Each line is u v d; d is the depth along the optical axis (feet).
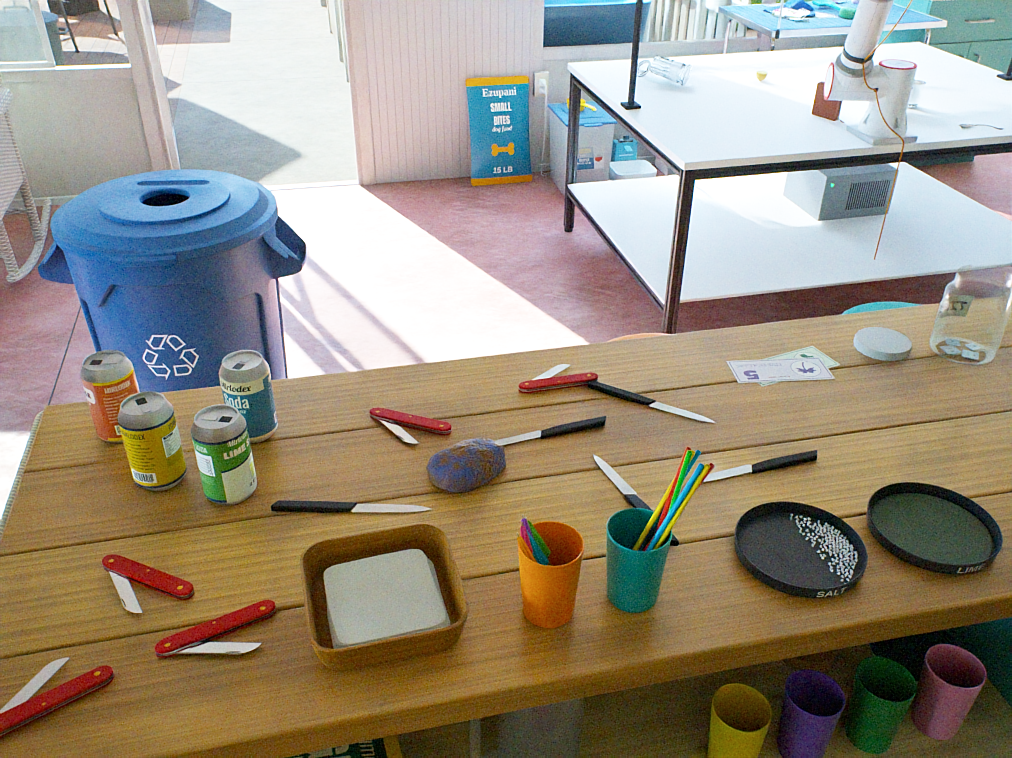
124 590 3.435
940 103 11.047
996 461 4.192
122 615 3.361
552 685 3.146
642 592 3.319
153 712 3.013
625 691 4.695
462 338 11.079
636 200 12.861
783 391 4.660
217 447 3.682
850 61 9.373
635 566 3.236
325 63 22.025
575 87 12.630
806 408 4.533
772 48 13.747
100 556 3.615
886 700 4.179
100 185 8.552
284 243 8.814
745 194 13.085
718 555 3.651
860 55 9.270
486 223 14.043
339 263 12.797
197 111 18.645
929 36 14.254
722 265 11.113
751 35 24.971
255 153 16.583
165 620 3.341
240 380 4.034
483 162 15.149
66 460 4.124
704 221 12.251
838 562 3.614
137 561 3.593
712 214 12.457
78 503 3.879
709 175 9.449
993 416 4.493
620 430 4.359
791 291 12.216
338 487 3.981
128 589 3.441
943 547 3.681
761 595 3.473
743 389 4.671
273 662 3.184
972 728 4.550
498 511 3.858
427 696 3.070
